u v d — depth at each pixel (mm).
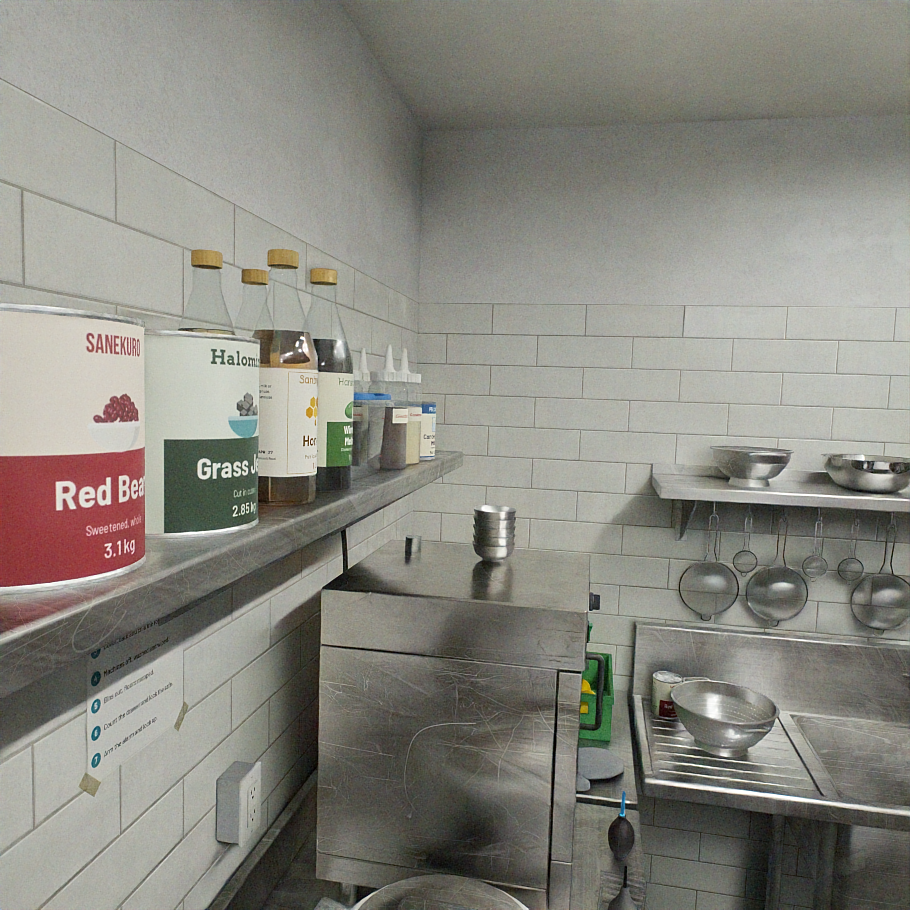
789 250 2176
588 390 2322
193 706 1134
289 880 1391
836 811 1713
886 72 1834
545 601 1216
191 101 1046
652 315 2266
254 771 1245
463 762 1236
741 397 2235
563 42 1734
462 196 2350
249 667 1318
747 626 2286
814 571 2163
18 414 440
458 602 1215
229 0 1135
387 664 1249
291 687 1513
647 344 2276
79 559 470
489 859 1241
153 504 617
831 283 2161
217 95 1114
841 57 1763
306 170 1457
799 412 2206
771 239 2183
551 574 1403
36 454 447
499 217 2332
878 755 2167
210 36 1087
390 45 1779
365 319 1870
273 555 692
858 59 1770
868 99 1998
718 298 2225
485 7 1589
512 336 2355
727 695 2136
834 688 2204
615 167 2252
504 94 2046
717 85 1942
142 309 958
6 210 733
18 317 436
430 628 1229
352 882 1295
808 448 2210
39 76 766
